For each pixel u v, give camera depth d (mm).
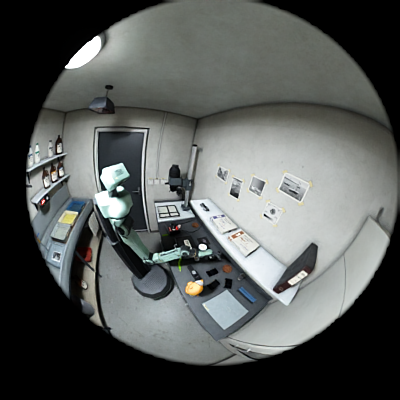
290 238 470
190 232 1209
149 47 130
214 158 1154
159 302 609
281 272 399
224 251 967
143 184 1459
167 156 1527
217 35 113
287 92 352
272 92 418
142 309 393
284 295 238
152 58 213
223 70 343
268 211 626
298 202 462
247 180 787
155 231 1878
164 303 621
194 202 1088
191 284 461
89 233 837
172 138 1459
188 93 674
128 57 139
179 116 1368
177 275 633
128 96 601
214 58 256
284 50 101
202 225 1363
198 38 130
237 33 91
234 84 462
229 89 536
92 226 753
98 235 945
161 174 1578
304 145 421
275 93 415
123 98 614
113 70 176
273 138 588
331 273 139
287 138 506
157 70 327
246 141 782
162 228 1136
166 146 1458
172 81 478
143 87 503
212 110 1045
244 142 800
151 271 903
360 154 137
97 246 765
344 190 234
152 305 521
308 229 386
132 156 1263
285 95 388
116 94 485
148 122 1163
